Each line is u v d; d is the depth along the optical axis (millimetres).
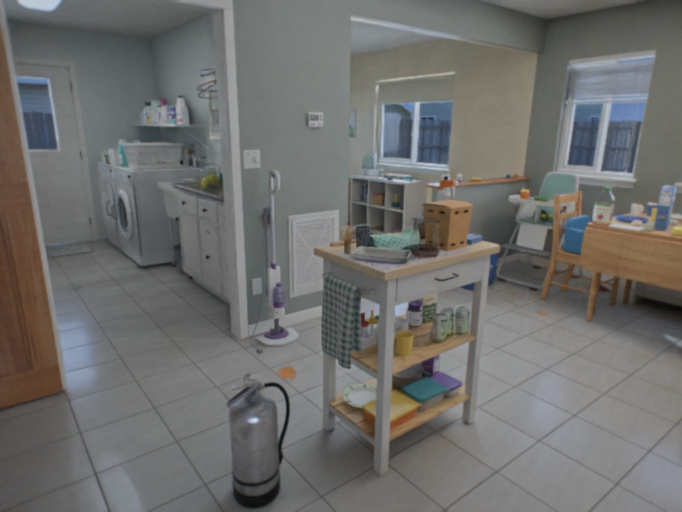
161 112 4980
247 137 2888
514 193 4851
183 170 4755
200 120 4978
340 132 3315
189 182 4066
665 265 2994
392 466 1986
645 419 2338
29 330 2343
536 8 4152
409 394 2112
